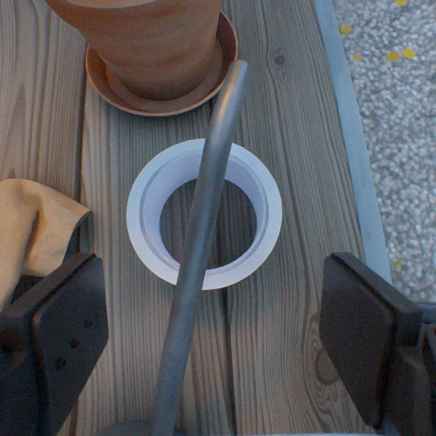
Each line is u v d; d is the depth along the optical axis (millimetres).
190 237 109
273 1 293
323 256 234
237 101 95
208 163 96
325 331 95
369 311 68
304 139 257
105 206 245
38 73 276
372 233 459
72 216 220
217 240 239
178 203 245
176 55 202
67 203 229
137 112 241
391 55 1233
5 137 261
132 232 194
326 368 216
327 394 211
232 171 224
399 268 1031
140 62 201
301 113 263
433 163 1119
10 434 56
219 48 273
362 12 1287
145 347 220
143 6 144
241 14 289
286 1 293
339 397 211
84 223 242
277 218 195
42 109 266
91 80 248
